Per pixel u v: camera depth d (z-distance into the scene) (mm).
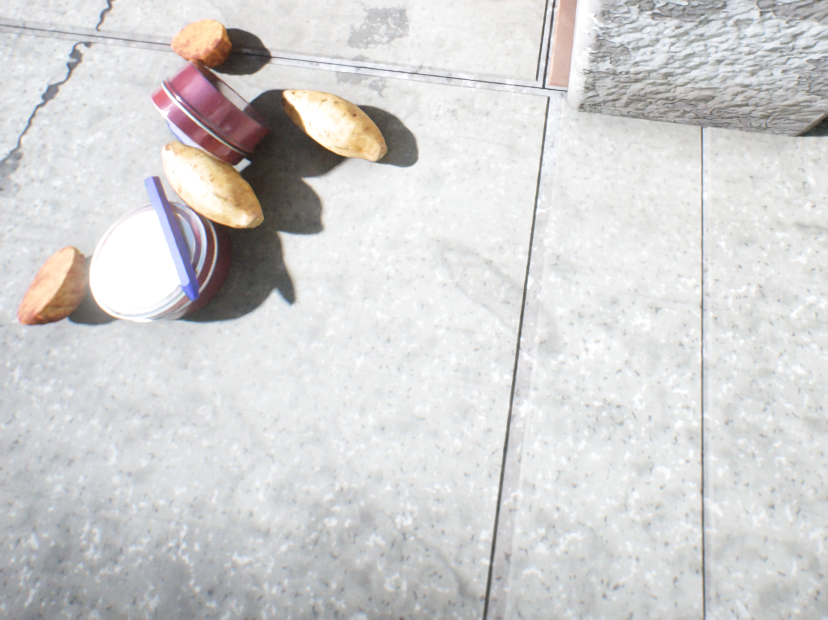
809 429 424
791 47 383
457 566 395
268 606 389
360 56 582
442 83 568
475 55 578
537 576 391
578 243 492
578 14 503
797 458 416
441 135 540
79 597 395
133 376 455
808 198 502
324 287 482
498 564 397
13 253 503
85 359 462
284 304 477
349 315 471
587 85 488
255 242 501
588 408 436
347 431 433
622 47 418
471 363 452
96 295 440
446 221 504
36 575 401
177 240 445
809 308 461
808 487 408
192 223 462
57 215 517
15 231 512
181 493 419
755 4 344
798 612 378
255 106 560
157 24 608
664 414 432
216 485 421
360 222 506
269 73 577
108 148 546
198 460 428
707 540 399
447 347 458
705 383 442
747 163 518
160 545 406
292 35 596
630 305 468
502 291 476
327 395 445
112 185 529
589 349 454
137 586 396
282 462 426
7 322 477
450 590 389
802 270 475
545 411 436
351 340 462
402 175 524
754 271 476
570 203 508
